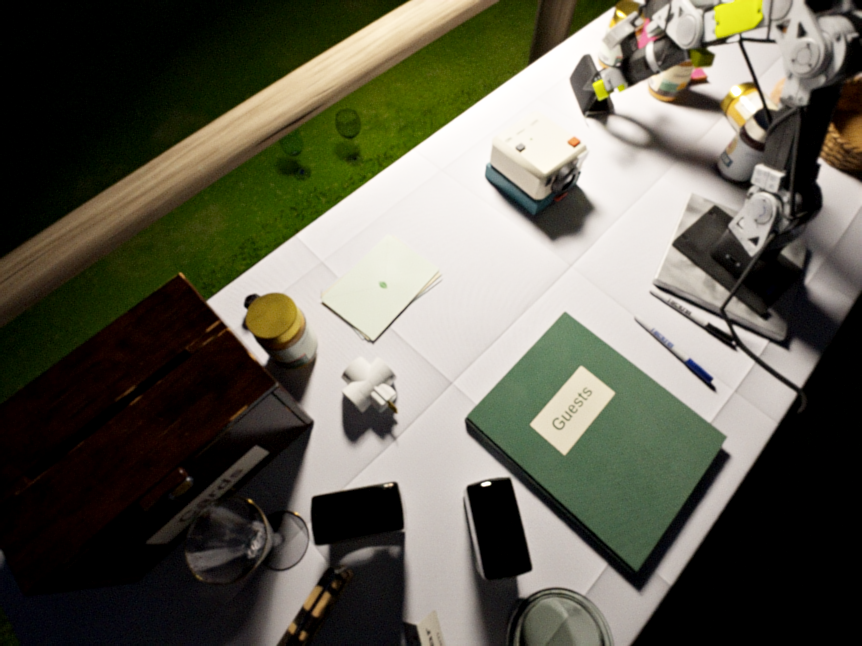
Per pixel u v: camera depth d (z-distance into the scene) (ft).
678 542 1.904
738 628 3.775
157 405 1.569
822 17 1.614
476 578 1.855
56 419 1.547
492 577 1.527
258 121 2.874
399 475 2.035
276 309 1.958
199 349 1.665
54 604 1.809
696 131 2.960
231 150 2.848
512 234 2.602
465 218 2.653
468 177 2.789
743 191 2.737
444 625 1.783
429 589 1.839
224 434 1.574
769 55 3.320
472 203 2.701
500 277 2.478
